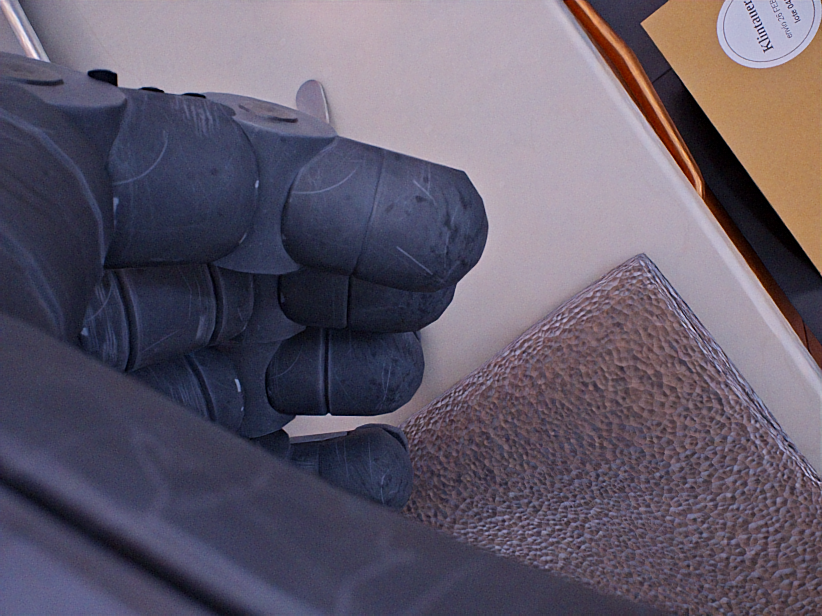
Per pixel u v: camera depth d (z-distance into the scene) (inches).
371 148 4.22
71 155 2.67
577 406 7.75
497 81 8.64
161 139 3.42
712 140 38.61
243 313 5.17
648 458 7.50
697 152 39.03
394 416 9.86
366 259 4.19
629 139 7.98
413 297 5.33
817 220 25.34
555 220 8.49
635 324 7.58
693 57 26.70
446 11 8.86
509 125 8.63
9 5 10.35
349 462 6.47
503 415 8.21
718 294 7.71
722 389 7.18
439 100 9.03
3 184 2.04
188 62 10.96
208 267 4.90
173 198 3.48
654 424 7.41
